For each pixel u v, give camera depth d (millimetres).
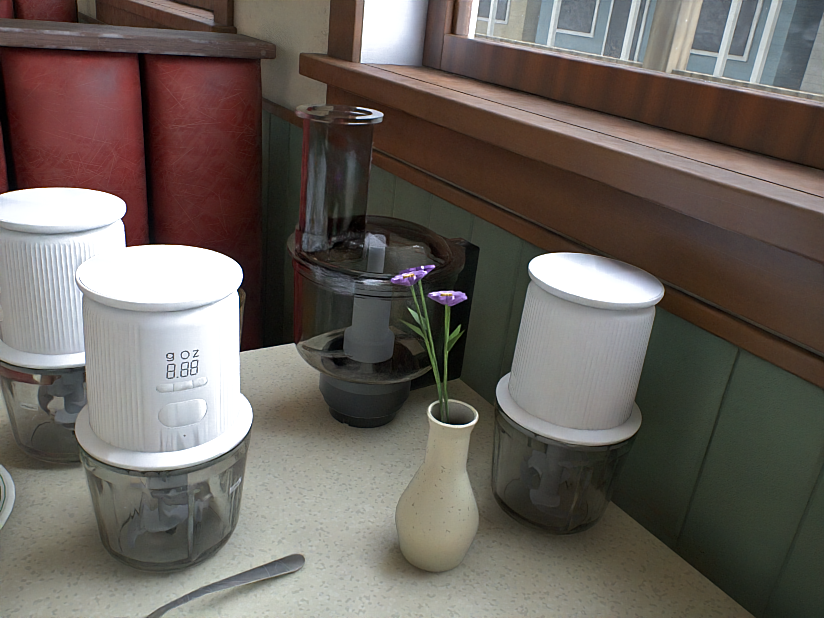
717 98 679
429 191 900
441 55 1033
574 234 700
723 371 593
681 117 715
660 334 642
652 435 665
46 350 571
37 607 487
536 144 674
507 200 777
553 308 534
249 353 841
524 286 788
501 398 593
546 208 728
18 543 537
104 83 1064
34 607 487
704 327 591
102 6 2327
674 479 650
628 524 631
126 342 443
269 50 1175
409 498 544
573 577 566
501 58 926
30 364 566
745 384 578
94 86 1056
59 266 549
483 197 830
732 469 598
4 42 980
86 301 456
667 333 635
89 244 556
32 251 540
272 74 1289
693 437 627
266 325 1477
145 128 1164
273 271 1405
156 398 458
